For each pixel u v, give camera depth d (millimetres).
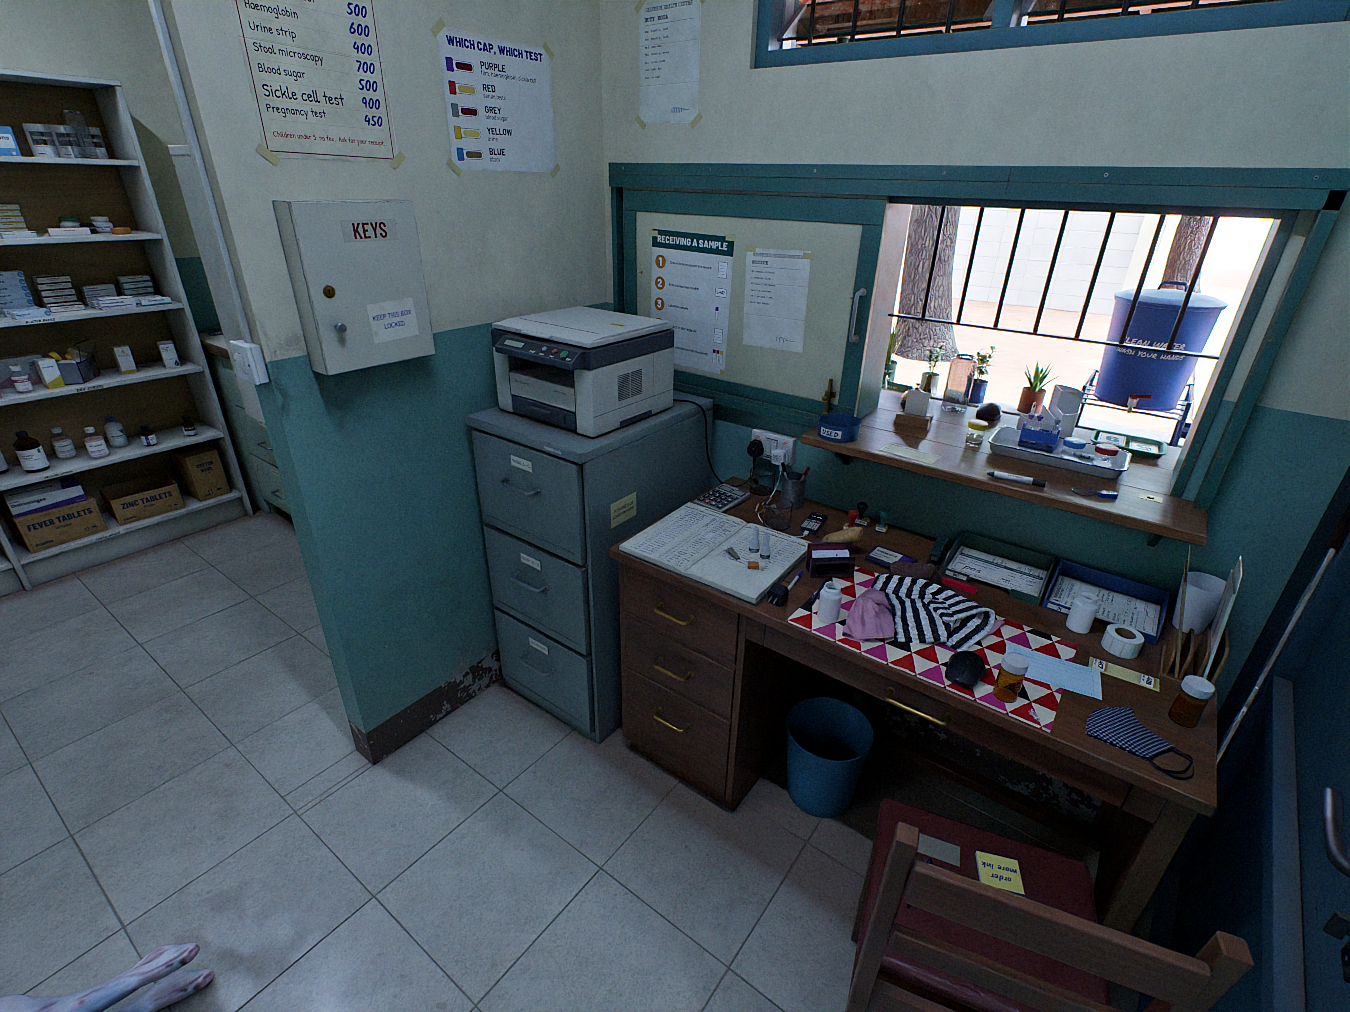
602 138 2025
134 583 2850
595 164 2032
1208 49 1186
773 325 1867
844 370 1783
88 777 1940
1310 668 1327
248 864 1709
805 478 1940
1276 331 1231
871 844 1804
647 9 1793
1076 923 791
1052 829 1741
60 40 2593
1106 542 1576
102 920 1573
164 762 1996
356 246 1444
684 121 1844
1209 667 1256
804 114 1645
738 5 1648
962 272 10634
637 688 1898
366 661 1875
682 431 1966
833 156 1639
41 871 1679
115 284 2932
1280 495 1348
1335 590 1307
